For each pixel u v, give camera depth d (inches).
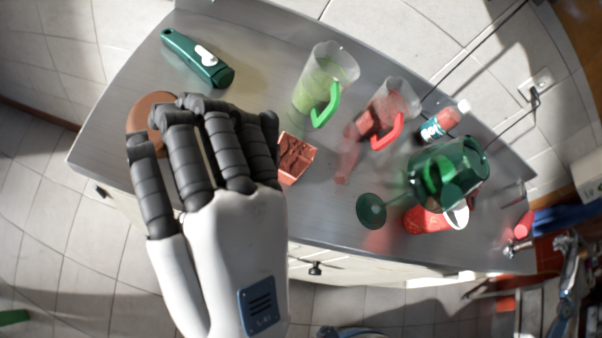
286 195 15.24
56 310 25.70
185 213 5.55
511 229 26.08
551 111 20.50
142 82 13.85
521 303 46.62
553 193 36.42
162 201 5.36
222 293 5.73
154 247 4.93
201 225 5.48
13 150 29.22
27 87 25.56
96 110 11.83
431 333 56.68
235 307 5.96
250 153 7.65
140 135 6.19
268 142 8.93
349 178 17.64
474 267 20.11
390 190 18.84
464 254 20.05
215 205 5.74
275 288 7.00
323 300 49.72
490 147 28.39
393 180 19.37
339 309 50.22
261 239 6.61
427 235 18.82
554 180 32.44
